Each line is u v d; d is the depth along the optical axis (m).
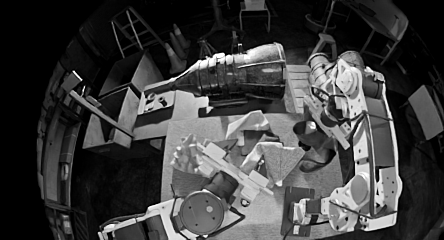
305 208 0.401
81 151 1.628
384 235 1.144
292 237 0.559
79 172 1.521
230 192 0.295
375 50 2.035
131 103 1.144
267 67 0.728
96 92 2.004
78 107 1.639
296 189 0.607
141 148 1.319
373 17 1.369
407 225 1.119
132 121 1.175
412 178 1.293
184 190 0.634
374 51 2.019
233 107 1.049
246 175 0.328
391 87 1.729
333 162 0.642
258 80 0.779
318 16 1.748
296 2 2.631
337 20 2.356
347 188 0.216
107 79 1.203
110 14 1.637
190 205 0.190
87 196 1.407
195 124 0.726
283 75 0.734
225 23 1.867
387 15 1.023
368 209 0.160
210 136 0.703
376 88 0.189
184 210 0.185
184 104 1.088
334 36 2.096
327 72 0.313
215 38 2.095
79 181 1.476
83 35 1.103
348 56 1.287
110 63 2.267
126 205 1.376
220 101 0.959
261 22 2.219
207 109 1.062
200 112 1.058
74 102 1.639
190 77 0.806
